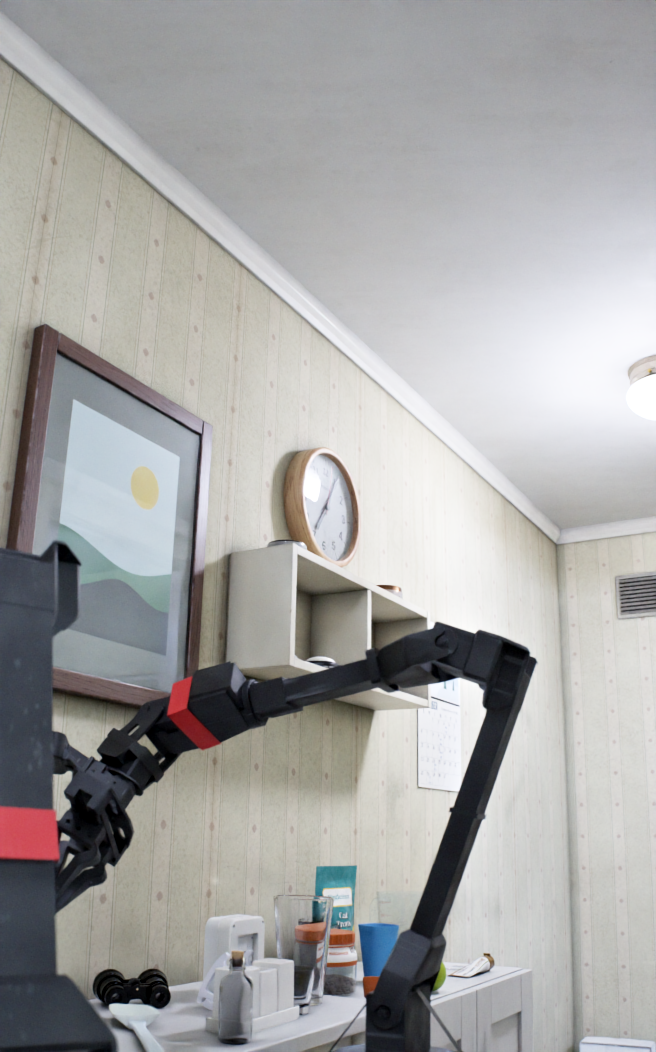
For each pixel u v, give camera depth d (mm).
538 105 1538
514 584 3179
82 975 1300
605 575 3563
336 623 1938
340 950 1517
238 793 1683
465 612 2754
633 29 1371
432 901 786
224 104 1557
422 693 2116
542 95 1515
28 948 469
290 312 2079
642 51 1411
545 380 2491
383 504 2365
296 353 2079
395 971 752
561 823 3312
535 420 2732
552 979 3037
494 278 2041
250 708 892
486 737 810
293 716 1876
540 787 3155
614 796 3330
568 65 1449
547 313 2171
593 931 3240
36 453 1330
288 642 1636
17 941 467
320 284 2084
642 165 1668
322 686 875
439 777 2439
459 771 2559
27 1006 449
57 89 1474
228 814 1649
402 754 2276
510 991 1741
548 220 1838
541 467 3074
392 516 2402
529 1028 1805
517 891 2846
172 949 1472
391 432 2464
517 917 2820
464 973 1748
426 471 2636
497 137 1617
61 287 1452
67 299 1461
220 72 1487
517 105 1540
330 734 1992
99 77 1497
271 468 1926
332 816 1955
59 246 1459
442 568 2645
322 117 1583
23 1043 440
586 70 1457
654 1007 3068
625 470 3078
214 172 1727
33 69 1430
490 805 2736
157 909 1456
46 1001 456
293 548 1685
